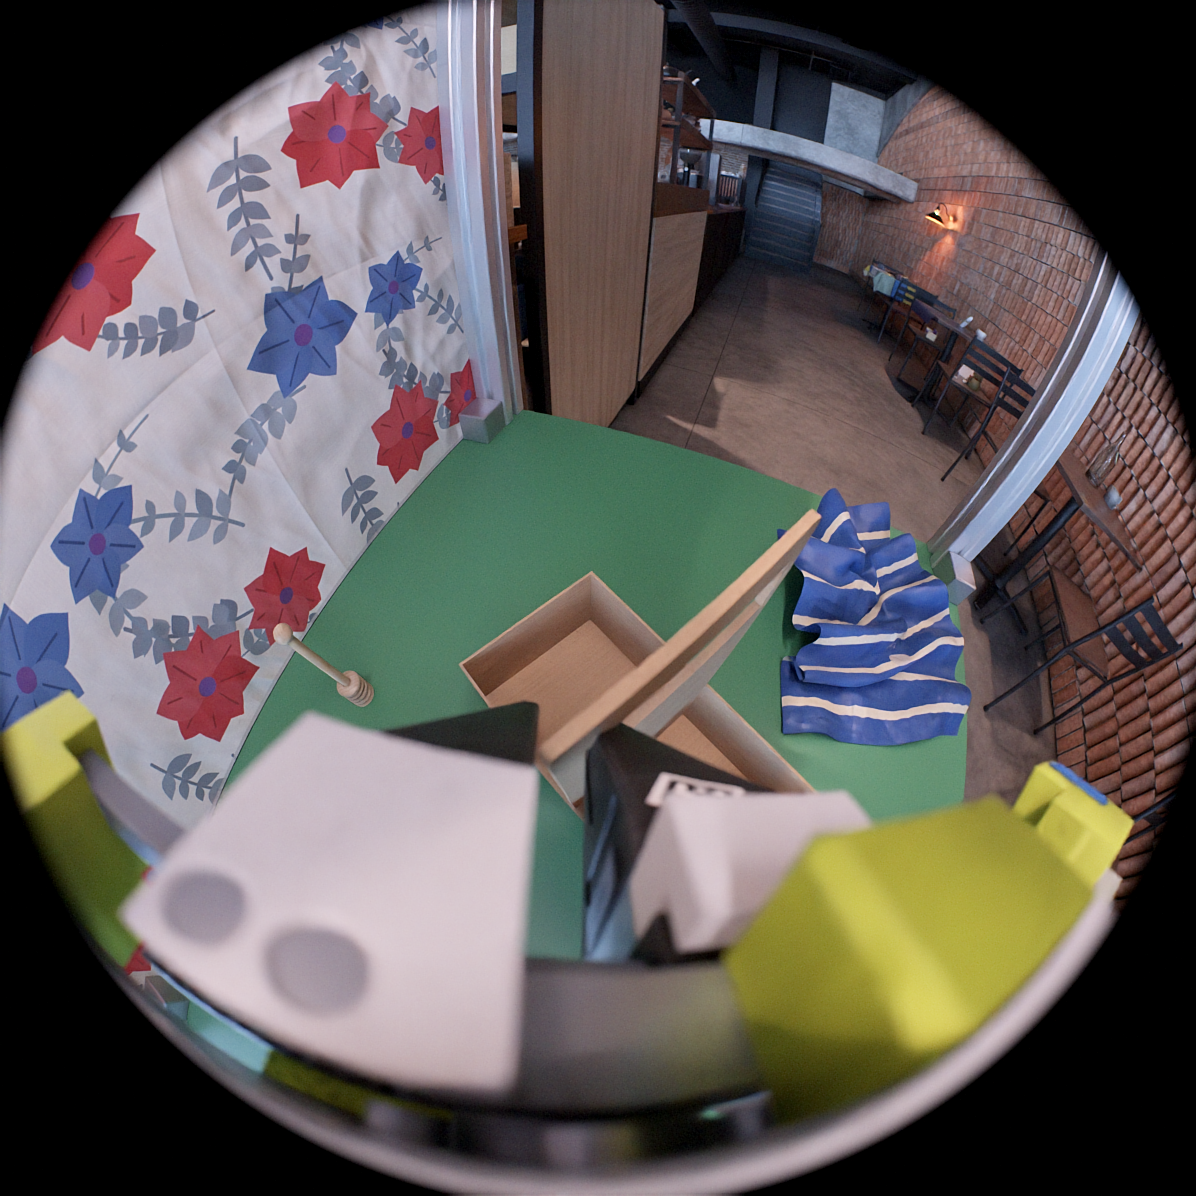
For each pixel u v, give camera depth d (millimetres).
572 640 300
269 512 226
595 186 638
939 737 253
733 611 91
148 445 115
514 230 485
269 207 103
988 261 1344
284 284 152
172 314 92
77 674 87
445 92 123
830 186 4242
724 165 5253
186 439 140
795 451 1654
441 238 251
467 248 271
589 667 289
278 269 141
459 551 345
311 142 89
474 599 319
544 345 802
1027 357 1209
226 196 72
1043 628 1135
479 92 128
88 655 96
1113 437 607
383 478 336
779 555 89
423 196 202
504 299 330
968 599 1245
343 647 292
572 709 272
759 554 351
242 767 227
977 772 867
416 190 192
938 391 2458
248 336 150
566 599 260
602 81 375
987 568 1291
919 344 2876
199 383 133
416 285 260
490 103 146
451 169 196
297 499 248
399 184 174
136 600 131
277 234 123
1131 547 511
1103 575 749
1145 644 343
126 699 126
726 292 3110
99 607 103
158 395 109
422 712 268
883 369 2463
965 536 299
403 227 208
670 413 1752
